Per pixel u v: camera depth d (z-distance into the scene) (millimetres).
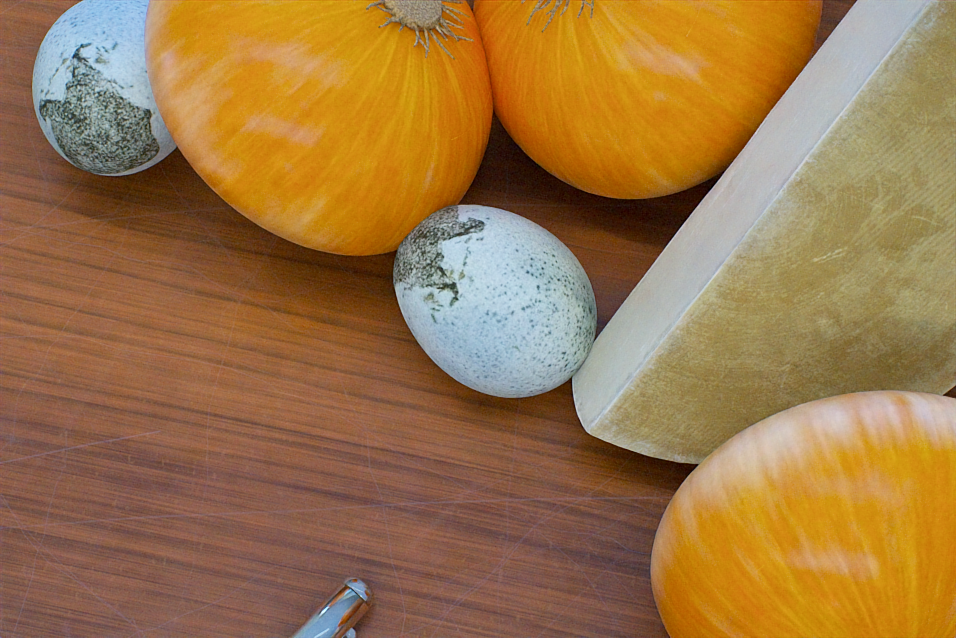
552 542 659
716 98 637
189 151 636
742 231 617
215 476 666
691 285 627
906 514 575
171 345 677
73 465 667
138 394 673
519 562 658
